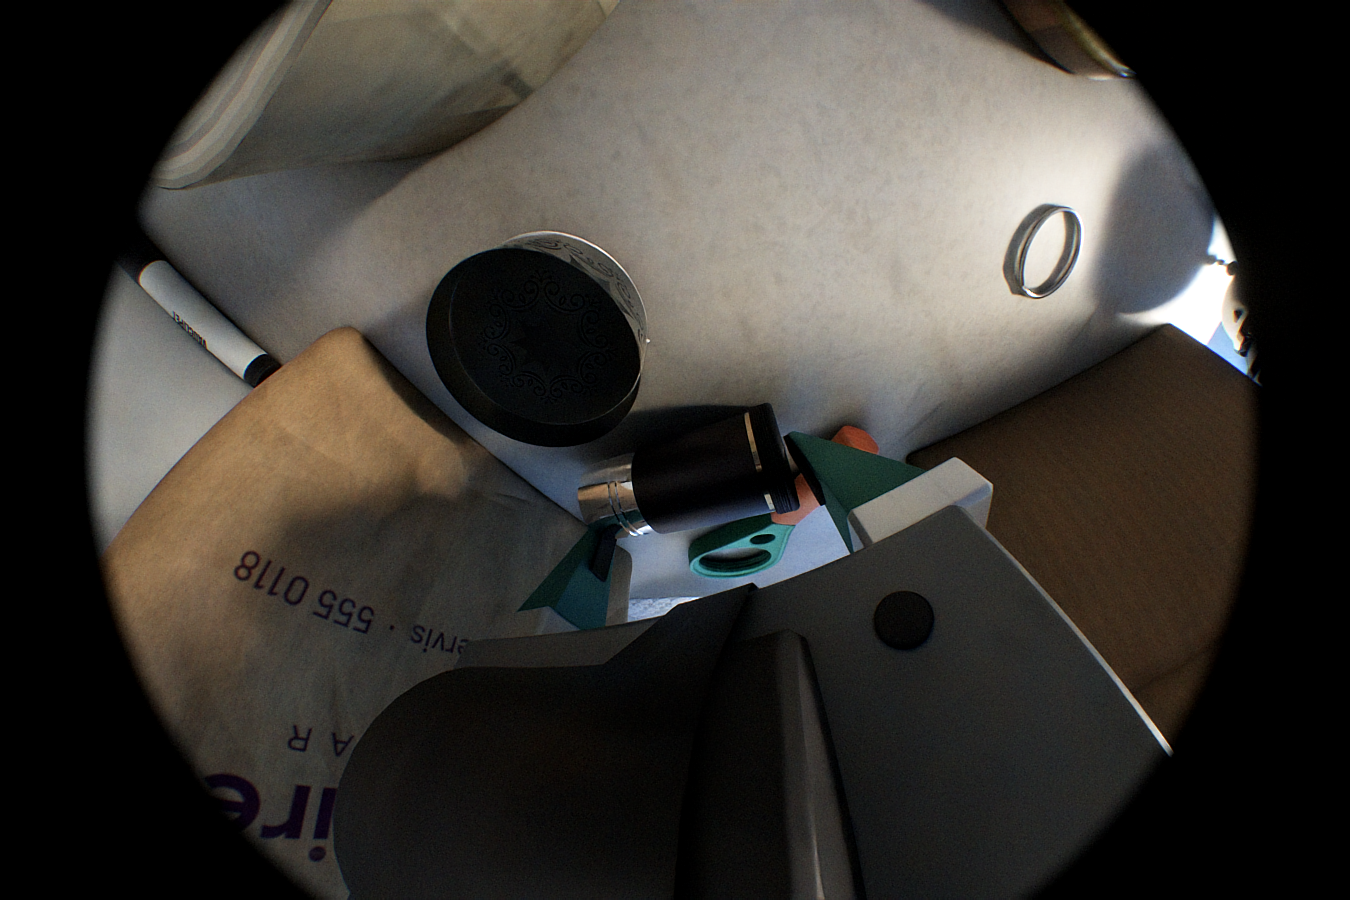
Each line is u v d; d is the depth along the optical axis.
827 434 0.109
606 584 0.099
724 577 0.201
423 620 0.068
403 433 0.082
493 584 0.098
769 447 0.075
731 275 0.068
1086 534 0.051
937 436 0.109
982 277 0.058
